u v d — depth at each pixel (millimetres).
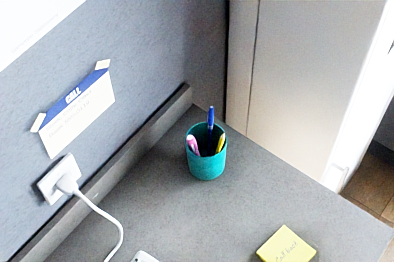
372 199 2013
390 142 1997
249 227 1015
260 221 1021
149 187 1067
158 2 884
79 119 860
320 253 984
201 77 1189
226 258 984
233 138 1124
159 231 1016
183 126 1143
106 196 1058
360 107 1205
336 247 989
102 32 801
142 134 1052
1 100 700
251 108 1304
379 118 1725
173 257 987
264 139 1370
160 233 1013
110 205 1048
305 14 957
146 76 982
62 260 990
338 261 975
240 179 1071
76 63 789
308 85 1095
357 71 973
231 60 1214
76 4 708
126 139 1050
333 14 913
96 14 767
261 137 1373
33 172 848
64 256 994
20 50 668
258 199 1046
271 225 1016
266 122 1305
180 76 1099
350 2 870
